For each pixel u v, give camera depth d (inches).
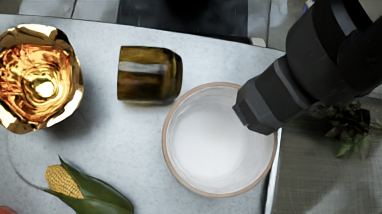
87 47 19.82
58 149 18.86
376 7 7.15
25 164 18.55
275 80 11.33
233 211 19.16
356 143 18.94
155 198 18.93
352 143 18.95
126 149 19.19
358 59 7.24
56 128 19.01
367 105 20.70
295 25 10.49
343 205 19.67
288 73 11.15
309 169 19.82
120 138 19.25
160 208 18.87
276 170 18.89
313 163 19.89
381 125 20.63
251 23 52.66
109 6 51.27
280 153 19.70
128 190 18.87
